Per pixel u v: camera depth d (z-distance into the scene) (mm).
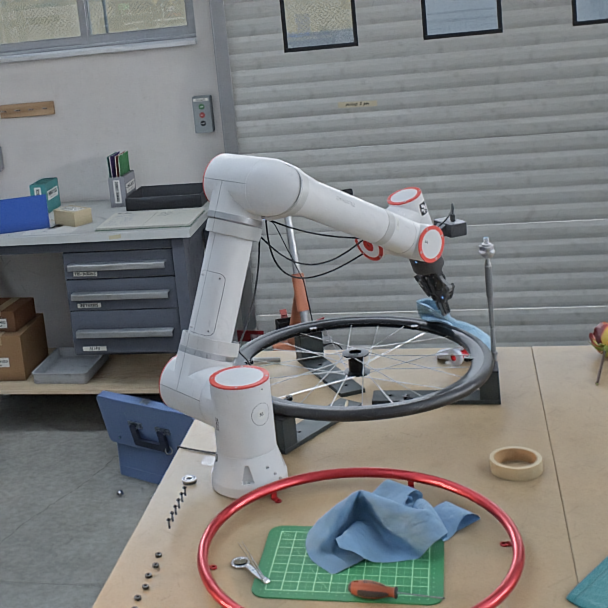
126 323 4250
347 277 4538
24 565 3526
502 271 4370
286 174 2084
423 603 1629
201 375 2110
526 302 4366
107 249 4210
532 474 1969
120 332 4226
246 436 2014
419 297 4477
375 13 4338
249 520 1938
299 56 4446
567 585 1637
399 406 2114
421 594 1652
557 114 4228
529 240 4326
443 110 4331
